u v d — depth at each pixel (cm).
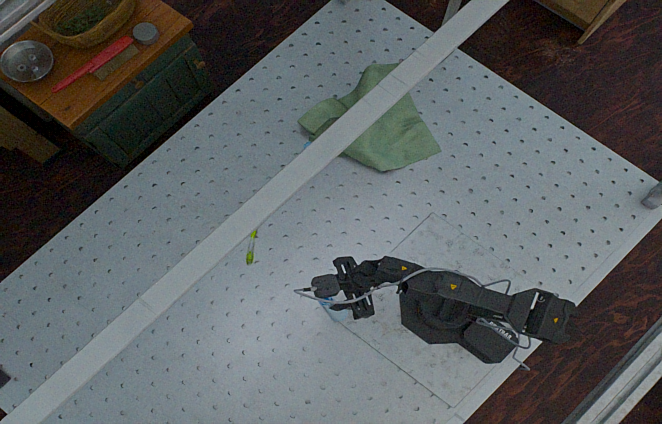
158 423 163.3
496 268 170.6
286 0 275.3
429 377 164.5
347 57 185.5
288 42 186.6
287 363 166.5
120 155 242.0
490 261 171.0
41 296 170.6
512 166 178.0
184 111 254.5
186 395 164.8
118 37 203.9
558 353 242.0
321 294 131.3
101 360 84.6
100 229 174.6
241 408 164.0
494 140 179.7
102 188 257.1
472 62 185.0
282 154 179.1
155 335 168.2
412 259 171.3
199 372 166.1
